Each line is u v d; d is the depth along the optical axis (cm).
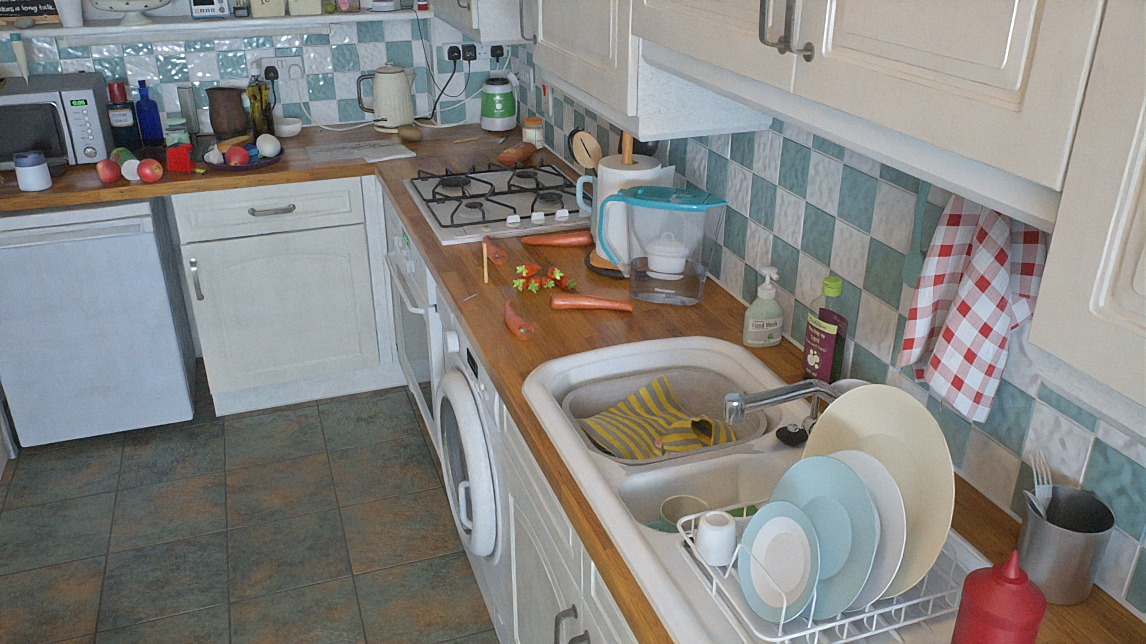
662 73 174.0
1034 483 133.3
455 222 254.0
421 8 338.3
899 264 154.7
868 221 160.9
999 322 126.4
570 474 148.1
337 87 355.3
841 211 168.0
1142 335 77.9
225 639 239.0
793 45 119.8
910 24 98.6
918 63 98.8
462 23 299.5
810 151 174.7
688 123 180.0
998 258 123.6
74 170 304.0
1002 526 135.9
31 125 297.2
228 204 302.4
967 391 129.7
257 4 320.7
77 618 246.0
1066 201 82.9
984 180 95.1
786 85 122.7
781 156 184.3
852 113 110.2
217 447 319.8
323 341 332.6
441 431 244.8
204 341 318.1
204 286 310.3
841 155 165.5
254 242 309.8
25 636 240.2
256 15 321.9
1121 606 120.9
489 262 229.9
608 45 179.0
